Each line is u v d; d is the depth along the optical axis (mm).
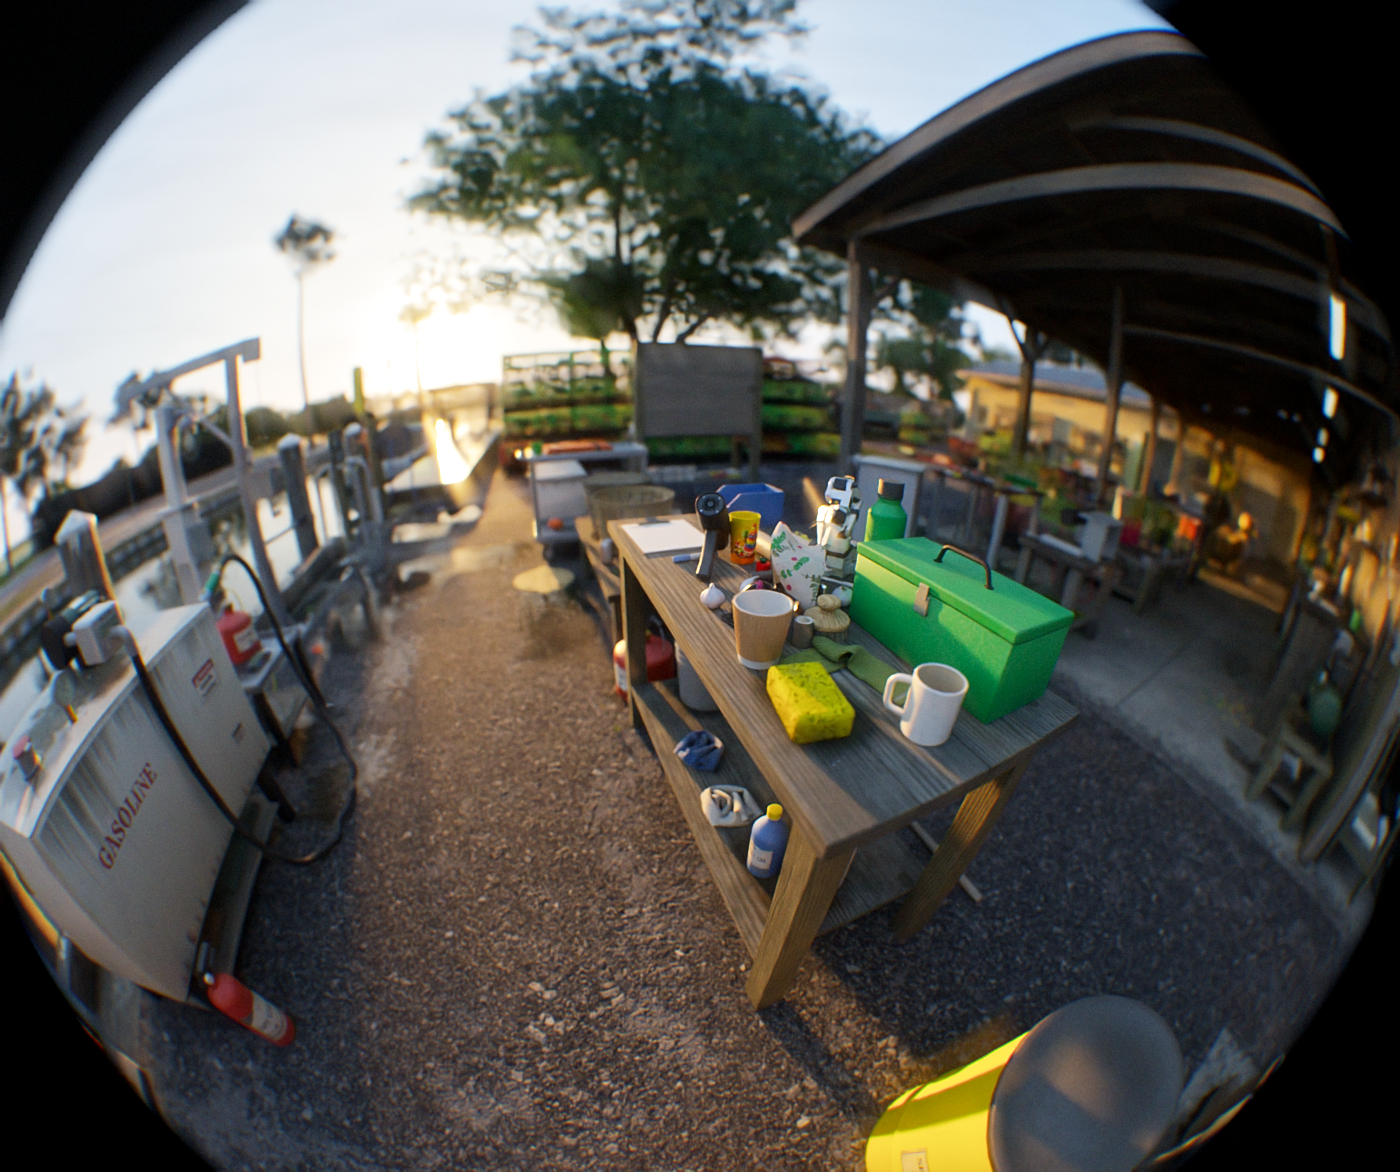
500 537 4197
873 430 19171
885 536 981
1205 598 3293
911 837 1359
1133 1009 316
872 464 2991
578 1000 883
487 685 2116
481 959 947
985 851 1259
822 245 3428
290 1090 398
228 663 1000
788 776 577
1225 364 3406
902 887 983
